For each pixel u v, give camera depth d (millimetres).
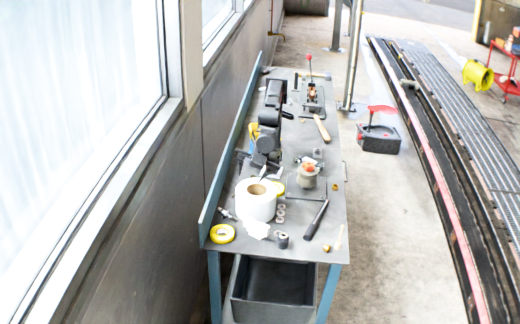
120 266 1081
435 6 11759
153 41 1421
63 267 835
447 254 2596
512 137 4087
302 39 6723
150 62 1500
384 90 4955
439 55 6584
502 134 4132
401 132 4035
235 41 2607
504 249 2459
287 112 2259
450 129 4084
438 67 5973
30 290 758
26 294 747
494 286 2277
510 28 7501
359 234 2795
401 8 10375
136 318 1235
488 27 7355
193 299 2111
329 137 2016
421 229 2820
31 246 965
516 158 3689
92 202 1010
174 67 1472
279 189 1690
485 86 5191
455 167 3466
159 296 1479
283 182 1762
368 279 2453
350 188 3235
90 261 901
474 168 3511
